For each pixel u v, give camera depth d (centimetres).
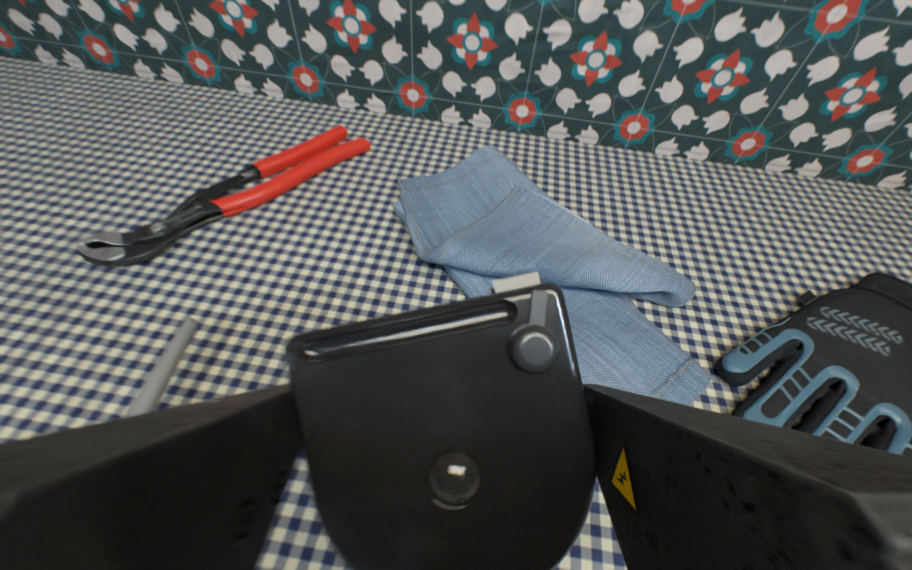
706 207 41.5
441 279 32.8
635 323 30.7
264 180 39.1
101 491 5.0
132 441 5.9
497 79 43.7
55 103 44.8
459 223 35.8
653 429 8.4
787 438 6.5
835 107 40.9
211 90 49.1
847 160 44.7
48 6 45.0
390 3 39.8
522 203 37.1
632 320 30.9
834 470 5.0
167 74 49.1
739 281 35.1
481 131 47.7
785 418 25.3
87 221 34.0
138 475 5.6
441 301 31.4
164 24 44.6
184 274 31.2
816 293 34.9
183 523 6.6
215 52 46.1
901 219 42.7
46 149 39.6
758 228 40.0
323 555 20.6
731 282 35.0
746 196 43.2
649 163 45.9
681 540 7.3
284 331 28.7
